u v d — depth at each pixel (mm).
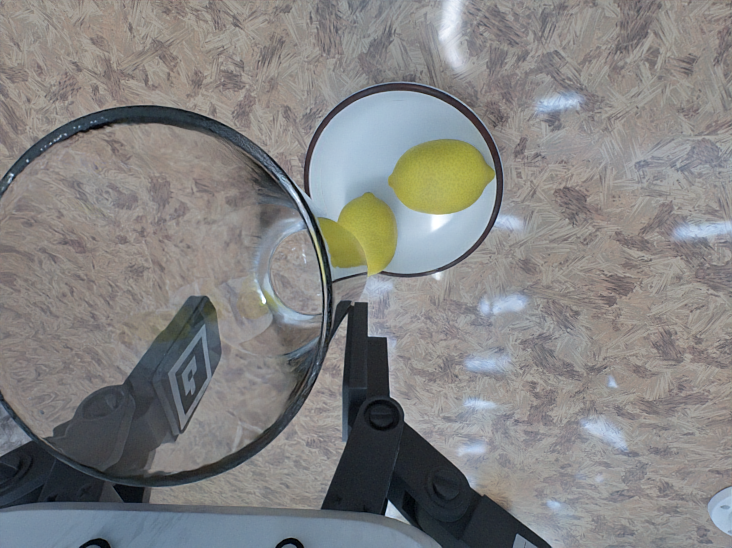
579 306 326
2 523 65
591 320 331
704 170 247
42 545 61
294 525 66
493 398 417
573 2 217
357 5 244
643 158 251
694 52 216
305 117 294
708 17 206
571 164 265
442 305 363
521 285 329
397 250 330
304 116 294
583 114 246
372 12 244
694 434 374
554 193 279
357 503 75
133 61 304
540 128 257
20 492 81
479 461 490
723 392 338
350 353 109
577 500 484
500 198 266
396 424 93
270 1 255
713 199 255
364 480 79
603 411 387
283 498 717
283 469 648
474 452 482
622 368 351
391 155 287
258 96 294
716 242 269
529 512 528
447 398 437
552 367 372
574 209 281
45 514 66
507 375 393
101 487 76
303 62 272
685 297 298
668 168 251
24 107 357
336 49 261
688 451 388
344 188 313
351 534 65
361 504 75
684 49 216
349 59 263
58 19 300
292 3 253
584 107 244
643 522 475
